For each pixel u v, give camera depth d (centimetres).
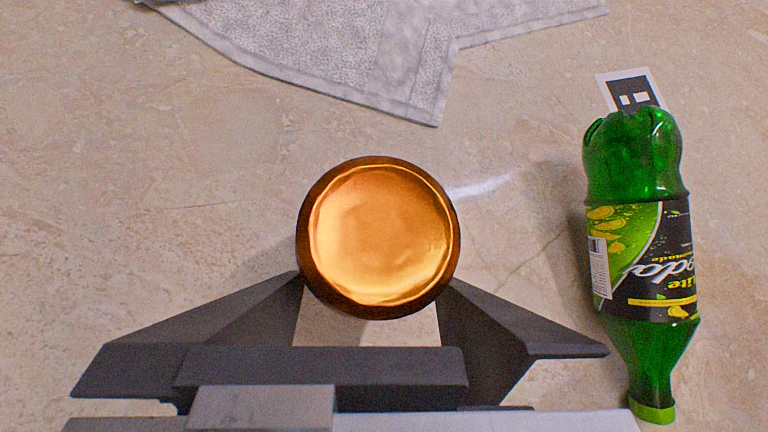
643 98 33.5
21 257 19.0
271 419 5.1
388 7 26.4
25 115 20.8
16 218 19.4
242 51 24.6
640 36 35.7
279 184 23.3
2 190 19.6
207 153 22.7
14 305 18.4
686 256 21.0
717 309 29.3
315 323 21.7
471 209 26.2
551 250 26.9
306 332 21.4
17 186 19.8
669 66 35.6
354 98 25.8
